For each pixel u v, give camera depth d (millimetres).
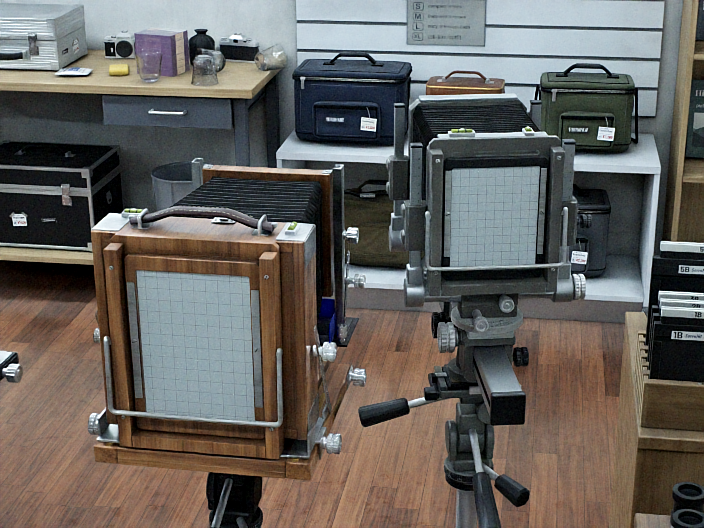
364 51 4398
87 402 3724
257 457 1378
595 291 4212
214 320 1344
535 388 3792
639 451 1892
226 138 4610
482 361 1466
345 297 1658
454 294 1460
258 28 4444
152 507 3187
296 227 1338
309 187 1578
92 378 3873
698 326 1845
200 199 1536
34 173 4314
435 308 4327
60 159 4388
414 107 1598
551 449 3449
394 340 4121
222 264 1314
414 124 1588
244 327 1341
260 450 1374
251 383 1364
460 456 1681
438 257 1442
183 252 1331
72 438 3522
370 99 4162
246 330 1342
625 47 4245
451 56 4348
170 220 1381
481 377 1458
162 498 3226
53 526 3108
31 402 3726
